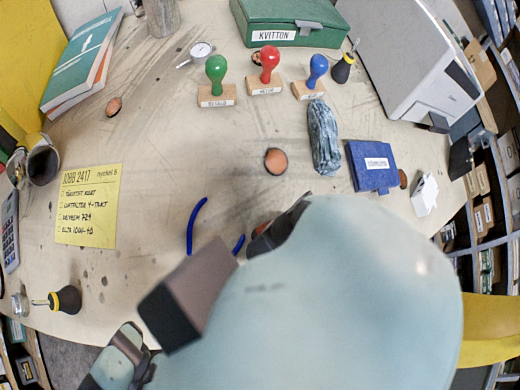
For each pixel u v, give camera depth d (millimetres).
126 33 313
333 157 236
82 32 260
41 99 211
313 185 265
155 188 237
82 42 249
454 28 358
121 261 207
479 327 145
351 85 335
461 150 299
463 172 279
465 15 247
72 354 624
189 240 220
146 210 228
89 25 267
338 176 274
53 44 208
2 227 142
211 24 335
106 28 262
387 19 244
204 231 232
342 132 297
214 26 333
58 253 188
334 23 296
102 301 188
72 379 559
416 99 255
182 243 225
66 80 220
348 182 274
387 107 316
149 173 241
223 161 258
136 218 224
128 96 268
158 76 284
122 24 323
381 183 264
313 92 290
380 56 298
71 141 235
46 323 149
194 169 250
